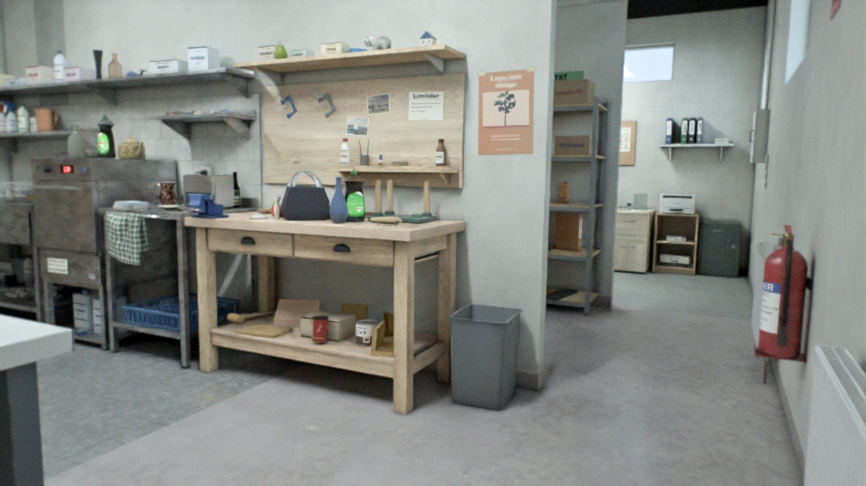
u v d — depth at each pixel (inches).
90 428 102.61
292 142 143.71
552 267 211.74
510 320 112.12
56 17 178.58
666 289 237.40
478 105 122.83
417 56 121.92
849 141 71.97
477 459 93.38
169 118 147.95
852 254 66.23
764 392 124.43
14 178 195.20
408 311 108.42
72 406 112.02
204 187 141.74
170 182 160.52
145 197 153.83
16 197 191.88
